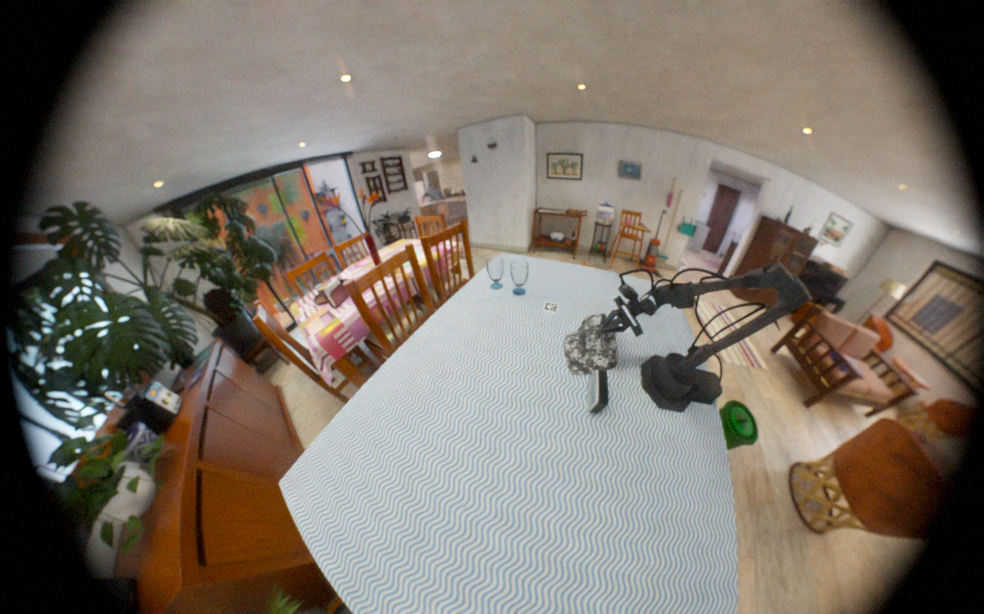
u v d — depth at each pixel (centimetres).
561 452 33.5
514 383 50.0
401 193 325.7
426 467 31.7
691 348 34.2
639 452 29.2
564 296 81.4
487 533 20.5
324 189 255.4
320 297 108.5
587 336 52.6
